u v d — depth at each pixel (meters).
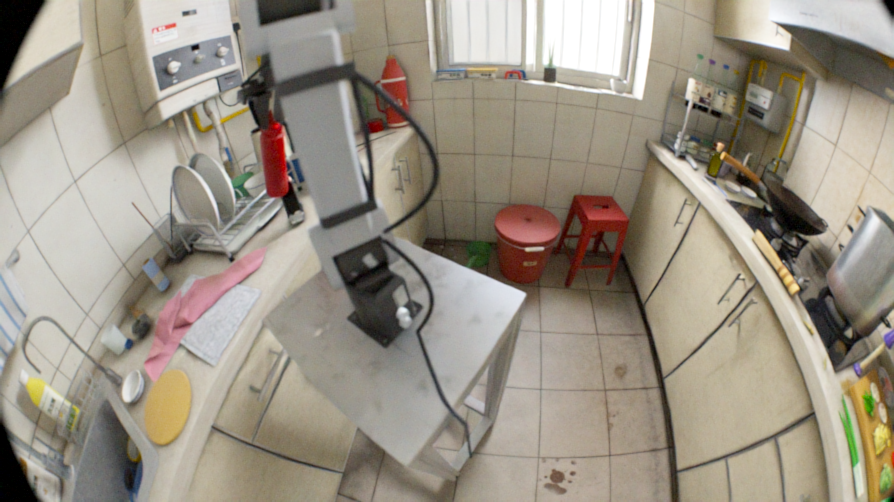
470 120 1.271
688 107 0.813
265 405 0.446
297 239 0.589
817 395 0.187
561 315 1.346
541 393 1.051
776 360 0.367
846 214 0.302
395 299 0.343
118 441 0.187
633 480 0.706
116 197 0.338
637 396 0.975
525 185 1.474
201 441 0.249
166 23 0.250
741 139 0.903
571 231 1.630
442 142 1.374
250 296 0.449
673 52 0.809
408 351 0.359
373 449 0.883
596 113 1.128
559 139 1.261
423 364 0.344
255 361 0.437
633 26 0.881
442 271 0.471
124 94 0.268
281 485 0.430
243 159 0.855
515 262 1.398
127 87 0.268
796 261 0.438
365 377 0.329
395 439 0.269
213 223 0.539
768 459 0.267
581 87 1.142
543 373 1.119
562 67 1.142
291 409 0.532
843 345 0.201
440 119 1.287
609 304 1.373
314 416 0.622
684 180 0.851
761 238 0.486
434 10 1.000
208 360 0.333
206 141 0.653
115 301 0.347
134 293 0.416
